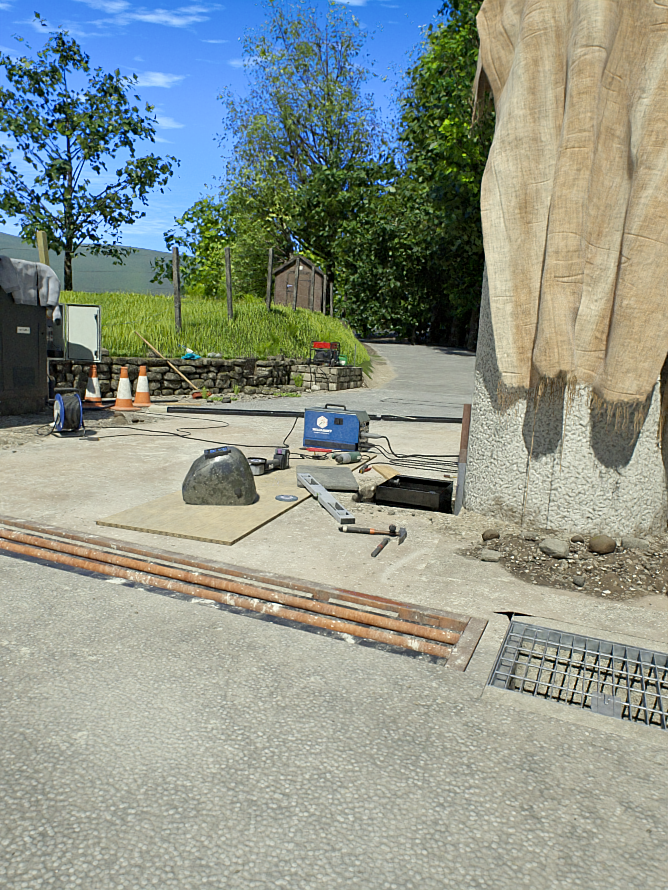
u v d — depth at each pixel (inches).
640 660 66.12
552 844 39.67
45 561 83.97
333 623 71.10
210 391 381.34
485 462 118.04
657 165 91.12
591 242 101.74
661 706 57.14
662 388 107.20
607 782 45.91
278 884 35.51
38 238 286.11
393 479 141.57
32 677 55.40
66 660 58.64
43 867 35.72
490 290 106.30
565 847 39.49
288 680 57.43
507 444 113.04
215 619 69.27
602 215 100.38
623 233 97.09
